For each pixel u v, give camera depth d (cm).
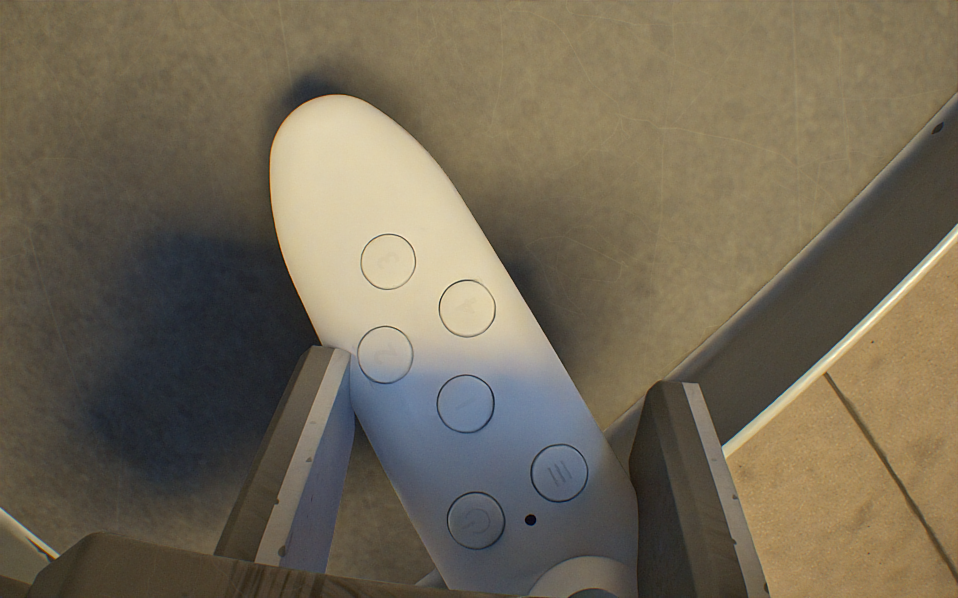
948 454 128.7
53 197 20.0
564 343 22.1
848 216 20.8
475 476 12.9
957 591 144.8
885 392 122.5
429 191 13.9
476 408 13.0
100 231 20.5
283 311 21.6
